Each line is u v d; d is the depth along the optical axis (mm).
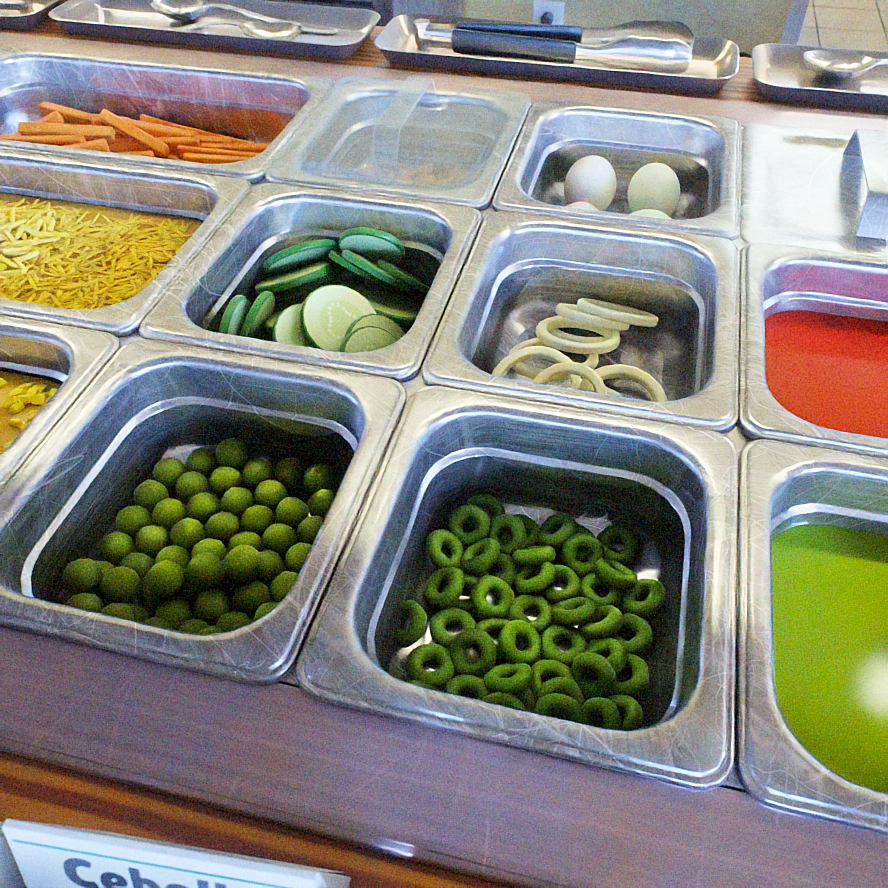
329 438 439
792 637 356
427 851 269
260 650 312
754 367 425
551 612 386
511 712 295
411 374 427
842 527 396
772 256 496
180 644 314
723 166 578
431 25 739
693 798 279
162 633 318
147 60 713
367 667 307
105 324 454
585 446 404
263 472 439
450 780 284
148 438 447
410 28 774
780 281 502
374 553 347
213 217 531
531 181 608
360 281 538
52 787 289
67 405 411
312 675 305
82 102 743
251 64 721
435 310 461
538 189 631
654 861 265
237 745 293
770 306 506
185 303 471
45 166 588
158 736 296
